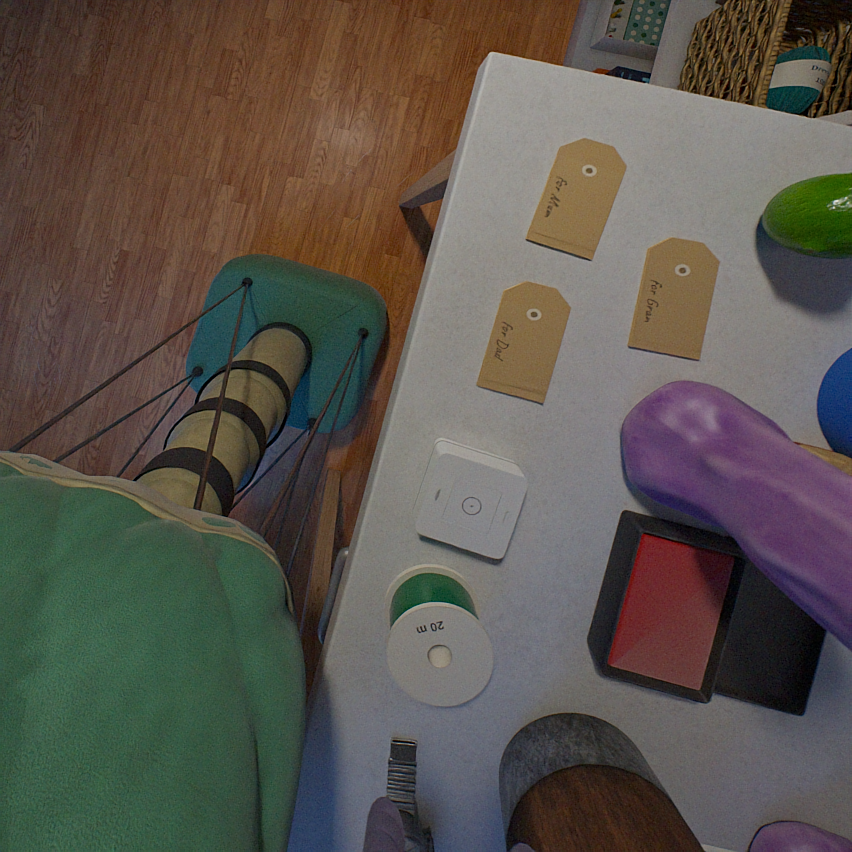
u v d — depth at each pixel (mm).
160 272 989
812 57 485
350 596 221
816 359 211
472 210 221
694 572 199
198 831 110
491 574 217
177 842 106
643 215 216
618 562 207
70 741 119
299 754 153
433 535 204
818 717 209
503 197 220
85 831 103
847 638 122
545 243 217
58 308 1000
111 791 111
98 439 991
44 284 1002
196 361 797
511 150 220
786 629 207
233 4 990
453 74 963
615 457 215
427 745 218
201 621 161
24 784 109
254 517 971
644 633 200
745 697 204
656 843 164
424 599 201
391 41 971
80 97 1005
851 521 127
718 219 215
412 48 968
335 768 220
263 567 199
